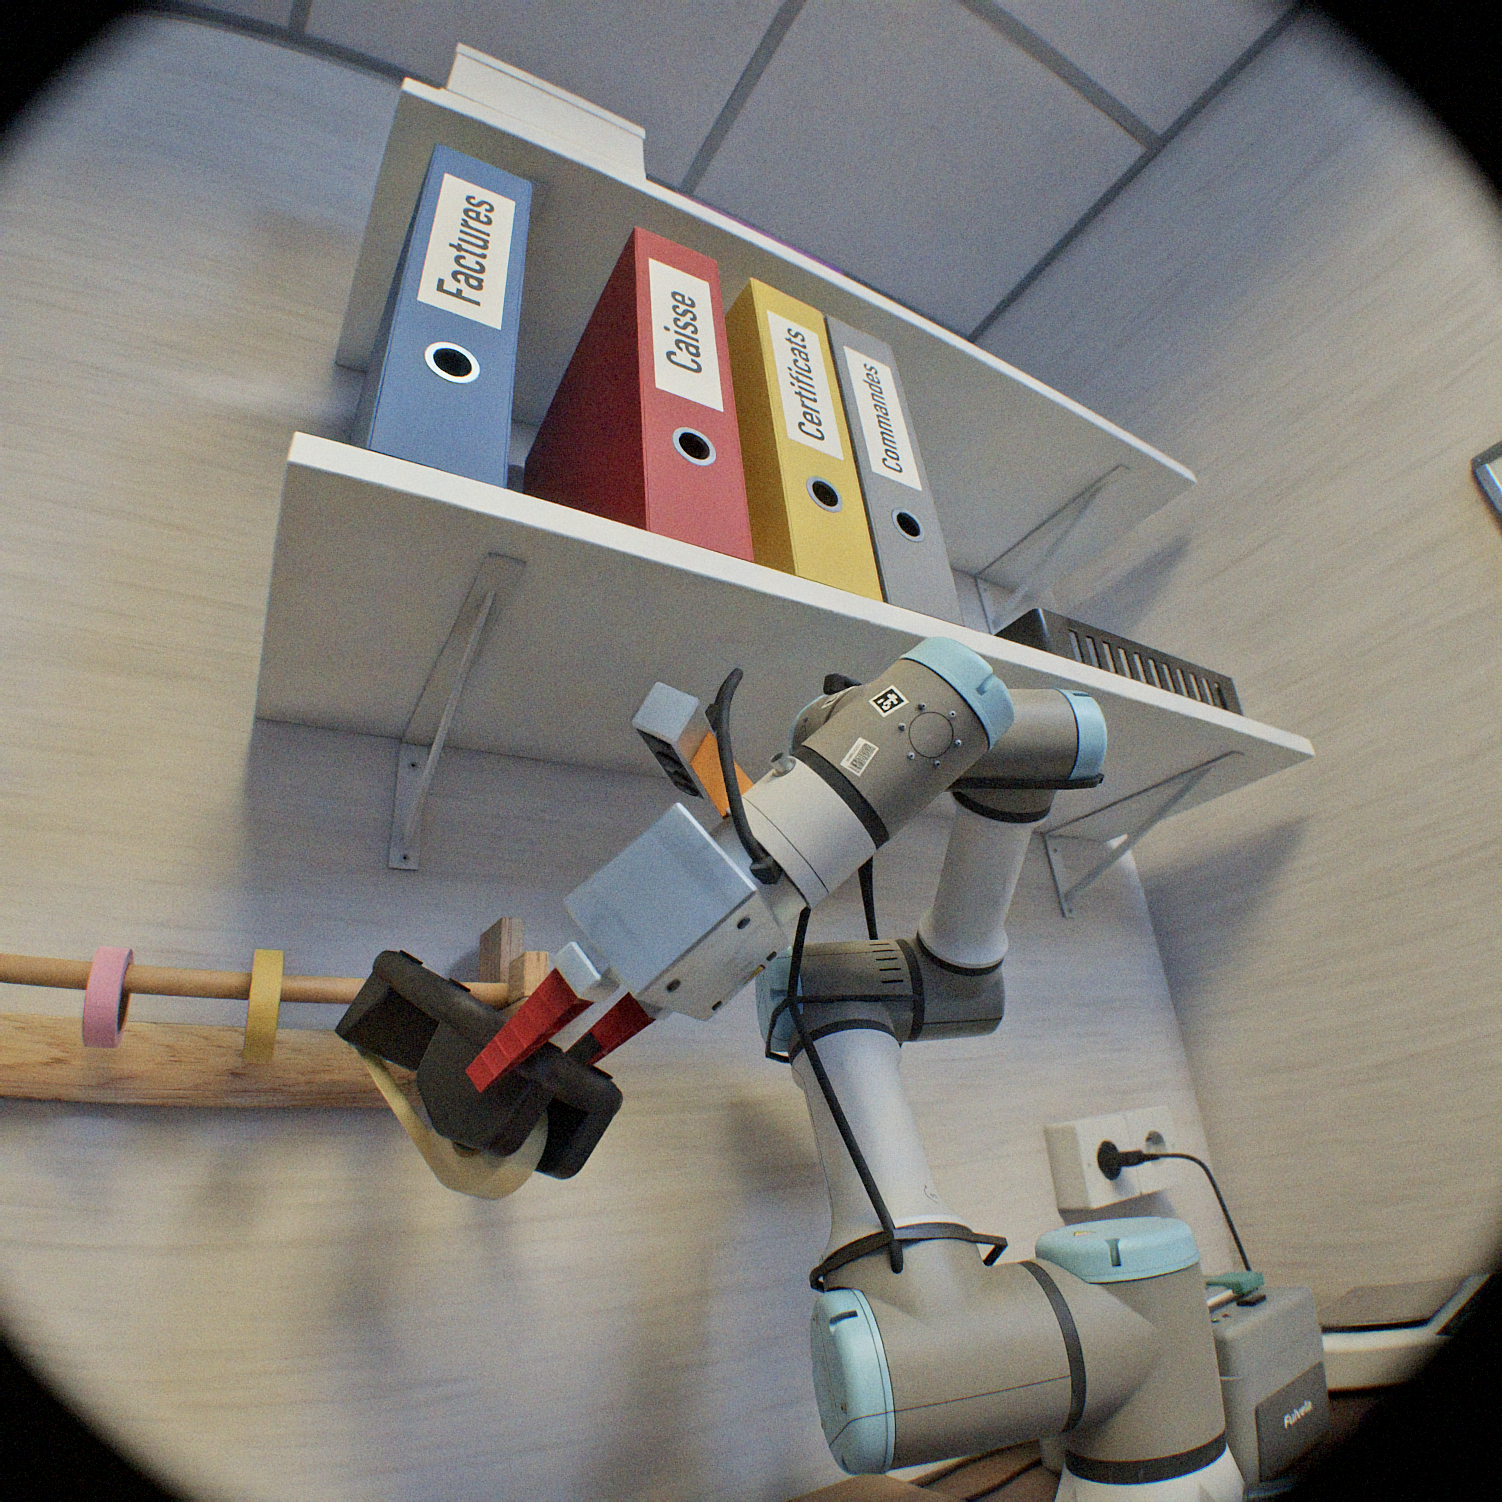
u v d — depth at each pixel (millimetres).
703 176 1218
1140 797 912
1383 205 876
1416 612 823
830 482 599
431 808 642
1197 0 973
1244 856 958
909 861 879
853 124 1157
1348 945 835
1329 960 850
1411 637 825
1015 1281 402
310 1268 471
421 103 569
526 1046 322
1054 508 1063
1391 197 865
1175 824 1047
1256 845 948
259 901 551
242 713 598
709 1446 534
